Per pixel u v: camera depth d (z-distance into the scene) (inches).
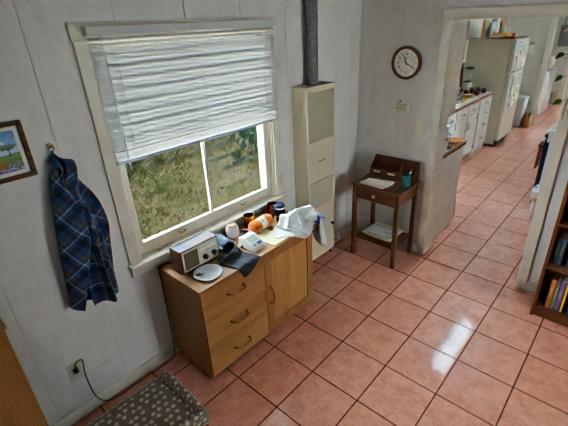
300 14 111.03
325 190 133.68
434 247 153.02
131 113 79.85
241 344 102.19
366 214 160.65
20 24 64.08
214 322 92.25
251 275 97.90
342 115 139.56
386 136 142.09
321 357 105.54
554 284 111.31
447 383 96.65
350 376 99.61
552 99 378.71
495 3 106.16
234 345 100.12
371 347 108.08
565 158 108.04
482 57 249.29
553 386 94.74
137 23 77.28
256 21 96.53
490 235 159.63
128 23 76.01
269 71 105.14
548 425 85.90
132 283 92.84
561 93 379.63
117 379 96.79
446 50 117.92
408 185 133.21
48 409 85.25
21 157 68.94
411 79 128.71
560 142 106.96
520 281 127.66
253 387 97.71
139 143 82.78
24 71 66.15
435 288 130.22
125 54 76.31
